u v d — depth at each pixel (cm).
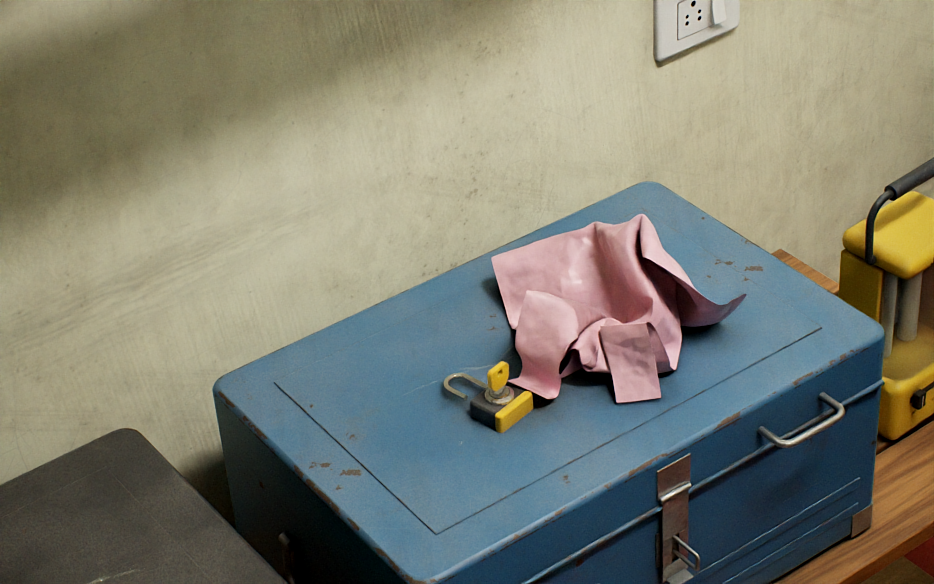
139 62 179.7
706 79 229.9
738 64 232.3
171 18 179.7
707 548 189.7
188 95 184.8
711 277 200.1
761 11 230.5
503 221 219.4
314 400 187.3
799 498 195.6
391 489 176.2
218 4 182.2
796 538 198.7
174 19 180.0
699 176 237.2
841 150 252.6
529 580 174.0
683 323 192.6
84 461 182.0
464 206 214.4
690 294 187.7
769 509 193.2
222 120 188.6
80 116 178.4
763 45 233.5
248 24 185.4
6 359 185.5
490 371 180.7
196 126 187.0
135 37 178.2
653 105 226.2
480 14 203.1
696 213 210.1
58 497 177.9
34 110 175.1
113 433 185.1
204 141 188.4
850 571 201.6
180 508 175.9
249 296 200.9
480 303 198.6
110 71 178.2
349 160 201.0
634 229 188.9
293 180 197.6
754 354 189.3
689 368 188.1
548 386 186.0
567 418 183.0
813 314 194.3
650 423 182.0
